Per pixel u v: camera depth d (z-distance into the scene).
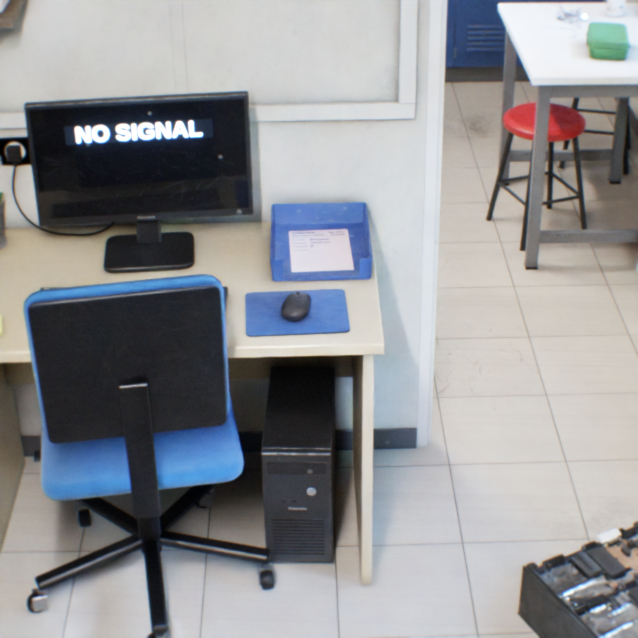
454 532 3.378
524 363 4.068
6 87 3.107
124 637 3.060
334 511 3.458
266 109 3.136
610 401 3.882
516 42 4.483
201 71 3.100
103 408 2.655
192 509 3.472
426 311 3.464
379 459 3.652
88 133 2.973
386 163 3.237
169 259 3.107
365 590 3.193
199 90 3.125
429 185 3.271
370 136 3.198
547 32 4.570
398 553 3.310
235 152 3.033
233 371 3.456
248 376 3.465
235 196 3.092
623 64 4.284
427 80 3.126
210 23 3.038
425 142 3.210
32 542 3.359
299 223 3.280
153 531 3.162
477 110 5.882
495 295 4.436
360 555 3.233
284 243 3.191
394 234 3.342
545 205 5.033
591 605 2.952
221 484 3.563
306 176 3.251
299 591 3.194
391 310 3.460
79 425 2.671
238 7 3.020
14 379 3.454
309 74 3.111
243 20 3.037
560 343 4.166
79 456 2.910
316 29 3.052
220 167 3.050
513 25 4.638
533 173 4.393
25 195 3.259
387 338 3.505
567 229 4.856
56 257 3.153
